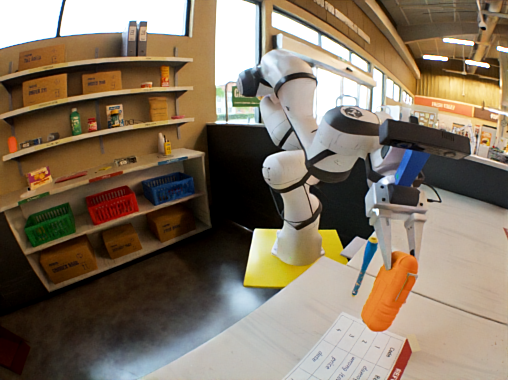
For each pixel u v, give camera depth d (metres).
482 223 0.577
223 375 0.223
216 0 1.670
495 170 0.691
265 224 2.029
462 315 0.265
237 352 0.264
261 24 2.276
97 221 1.386
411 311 0.309
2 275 0.696
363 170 1.237
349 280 0.412
